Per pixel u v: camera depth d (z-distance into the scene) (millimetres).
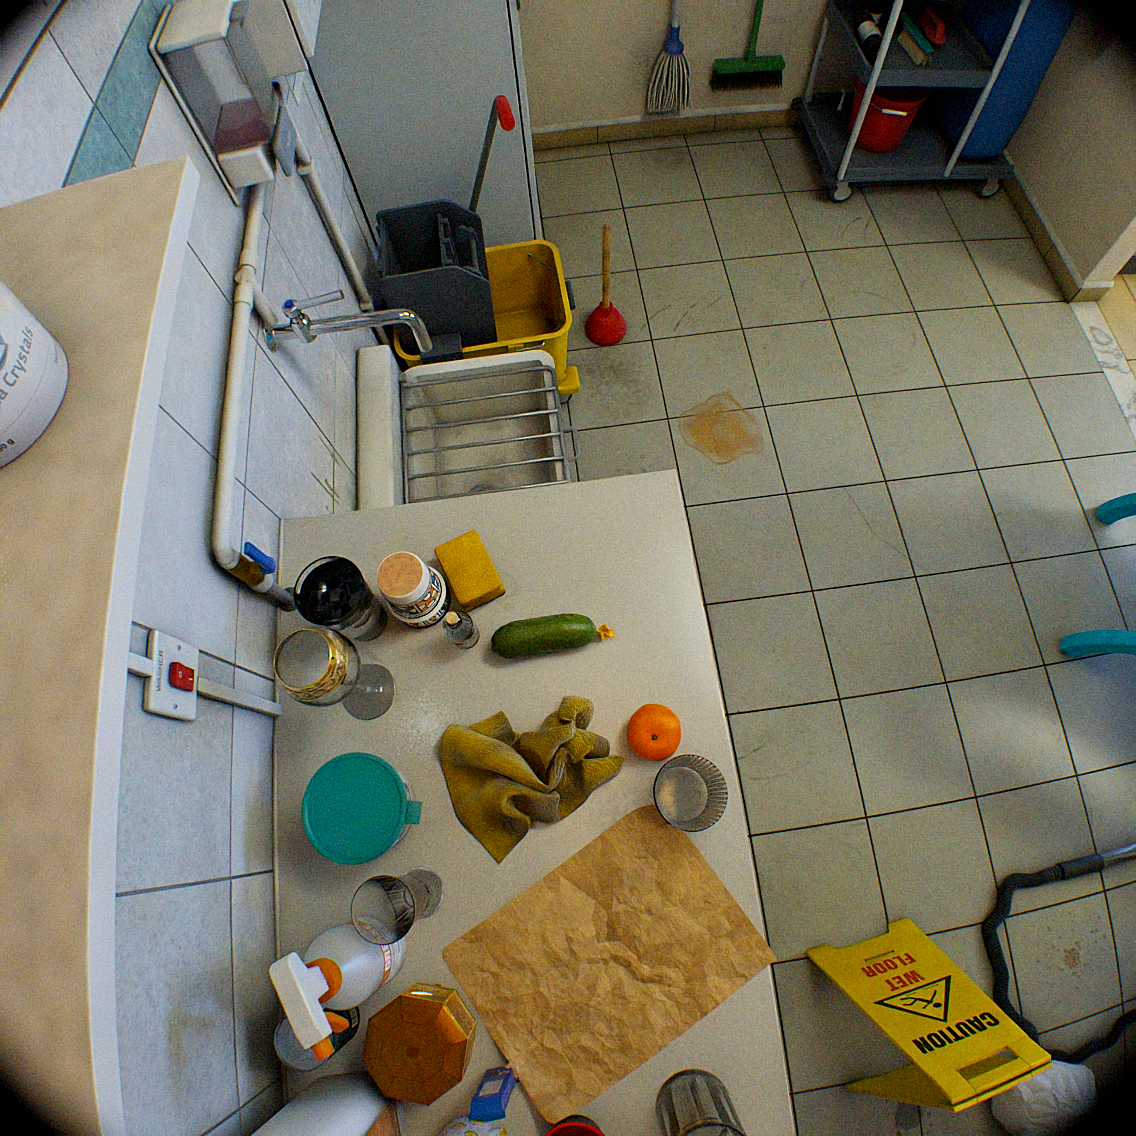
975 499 1889
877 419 1998
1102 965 1434
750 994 751
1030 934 1481
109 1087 219
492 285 1954
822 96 2293
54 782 254
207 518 791
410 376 1615
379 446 1435
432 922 799
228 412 836
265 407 999
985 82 1820
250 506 911
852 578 1828
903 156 2200
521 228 1866
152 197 372
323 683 696
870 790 1633
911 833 1590
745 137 2464
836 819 1614
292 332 1030
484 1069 737
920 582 1813
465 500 999
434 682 905
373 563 971
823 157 2193
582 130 2426
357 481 1412
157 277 347
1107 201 1847
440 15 1288
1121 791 1579
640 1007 752
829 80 2305
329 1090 679
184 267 788
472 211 1662
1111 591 1767
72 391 323
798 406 2028
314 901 814
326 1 1224
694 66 2227
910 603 1794
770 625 1796
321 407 1251
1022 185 2217
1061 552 1817
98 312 342
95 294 347
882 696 1712
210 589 778
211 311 852
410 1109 723
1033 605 1769
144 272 350
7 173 484
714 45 2156
